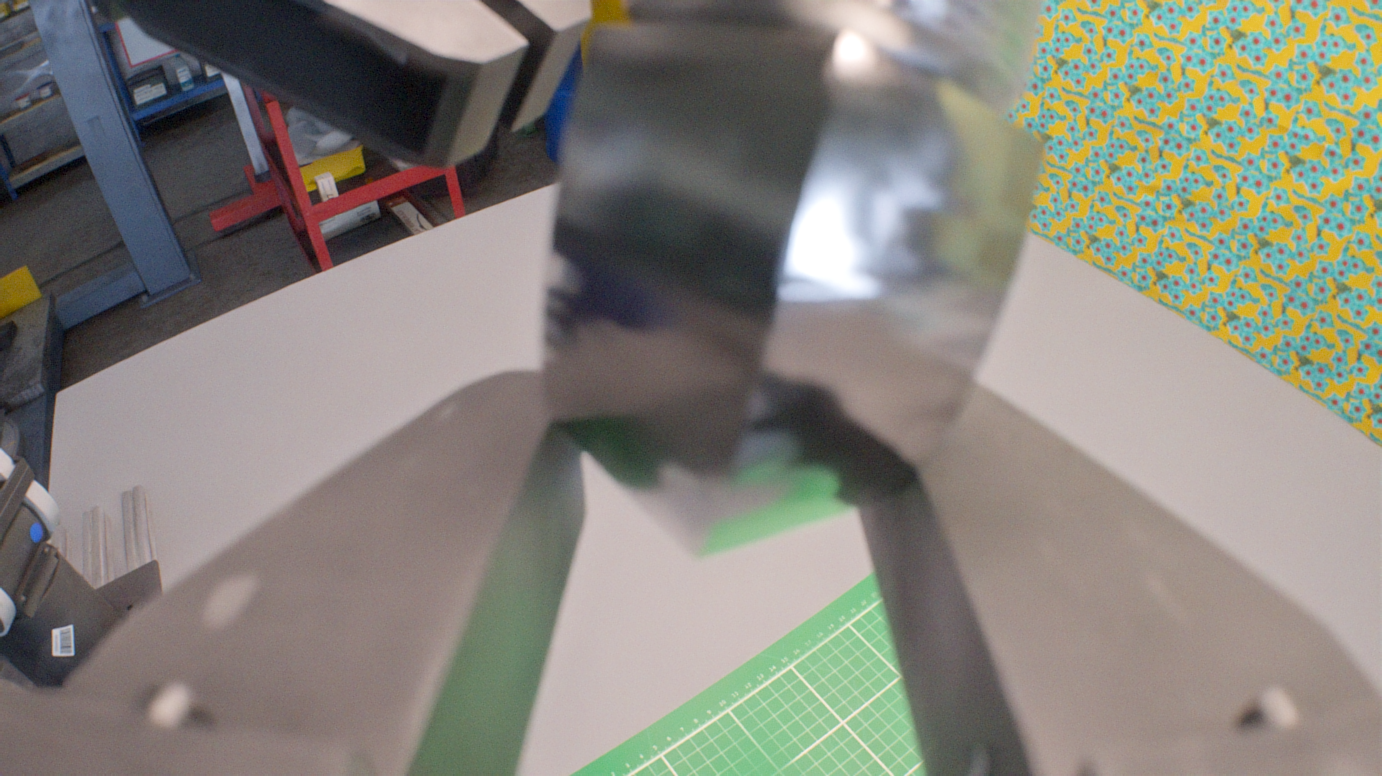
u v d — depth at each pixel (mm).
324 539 68
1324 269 557
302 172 1935
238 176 3170
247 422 647
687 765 407
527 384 101
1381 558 465
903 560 83
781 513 74
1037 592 59
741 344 57
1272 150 558
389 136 115
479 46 104
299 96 110
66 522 551
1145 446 581
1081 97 711
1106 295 748
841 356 59
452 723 54
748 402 58
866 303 57
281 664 52
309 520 71
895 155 53
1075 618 56
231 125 3784
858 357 60
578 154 62
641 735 423
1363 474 533
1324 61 479
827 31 55
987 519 69
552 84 131
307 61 114
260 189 2783
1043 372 658
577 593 505
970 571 62
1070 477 76
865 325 58
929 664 70
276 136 1536
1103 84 682
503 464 81
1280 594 55
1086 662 51
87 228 2944
